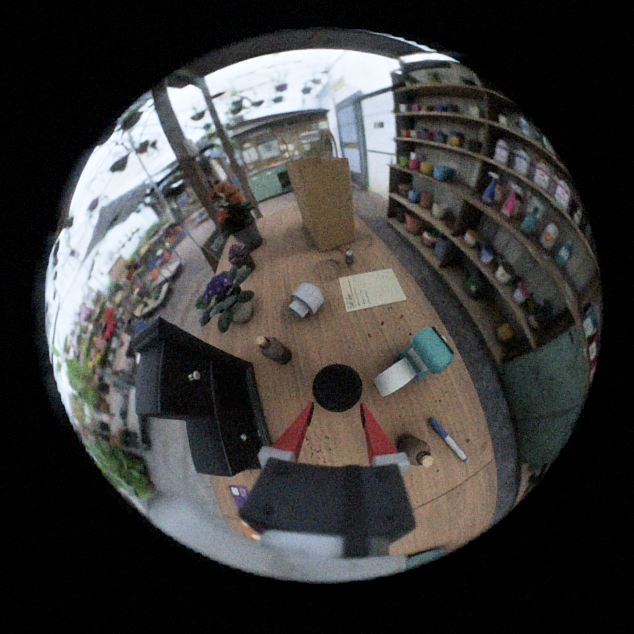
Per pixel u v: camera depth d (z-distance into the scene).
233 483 0.169
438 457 0.155
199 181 0.483
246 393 0.271
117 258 1.978
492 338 0.866
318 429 0.234
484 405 0.695
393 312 0.333
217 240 1.344
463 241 0.962
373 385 0.262
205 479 0.650
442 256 1.248
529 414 0.324
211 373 0.206
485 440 0.134
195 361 0.185
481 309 1.023
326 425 0.236
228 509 0.120
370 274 0.400
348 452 0.202
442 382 0.231
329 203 0.363
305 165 0.429
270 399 0.277
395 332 0.308
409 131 0.868
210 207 0.617
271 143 2.702
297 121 2.347
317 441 0.221
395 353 0.285
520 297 0.552
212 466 0.119
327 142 2.952
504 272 0.639
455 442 0.160
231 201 0.398
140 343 0.126
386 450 0.081
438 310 1.231
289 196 3.518
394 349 0.290
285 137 2.673
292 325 0.362
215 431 0.152
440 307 1.242
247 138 2.394
